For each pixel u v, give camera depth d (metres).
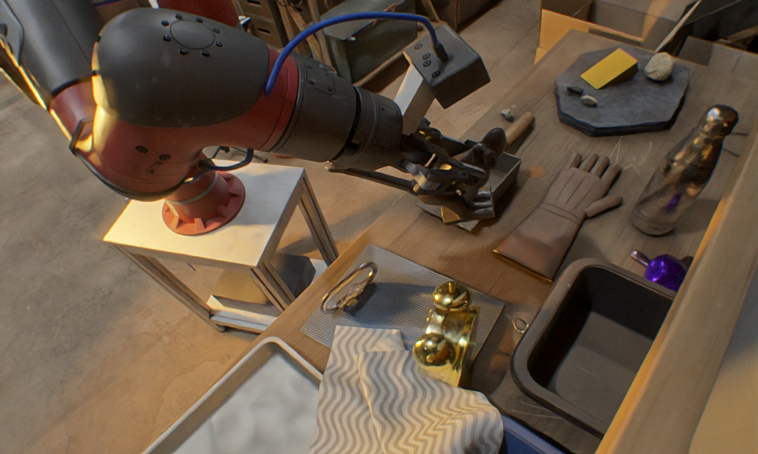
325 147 0.345
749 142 0.271
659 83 0.885
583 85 0.904
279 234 1.006
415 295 0.675
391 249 0.736
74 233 1.910
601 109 0.853
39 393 1.457
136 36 0.252
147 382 1.448
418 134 0.407
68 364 1.516
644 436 0.171
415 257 0.721
